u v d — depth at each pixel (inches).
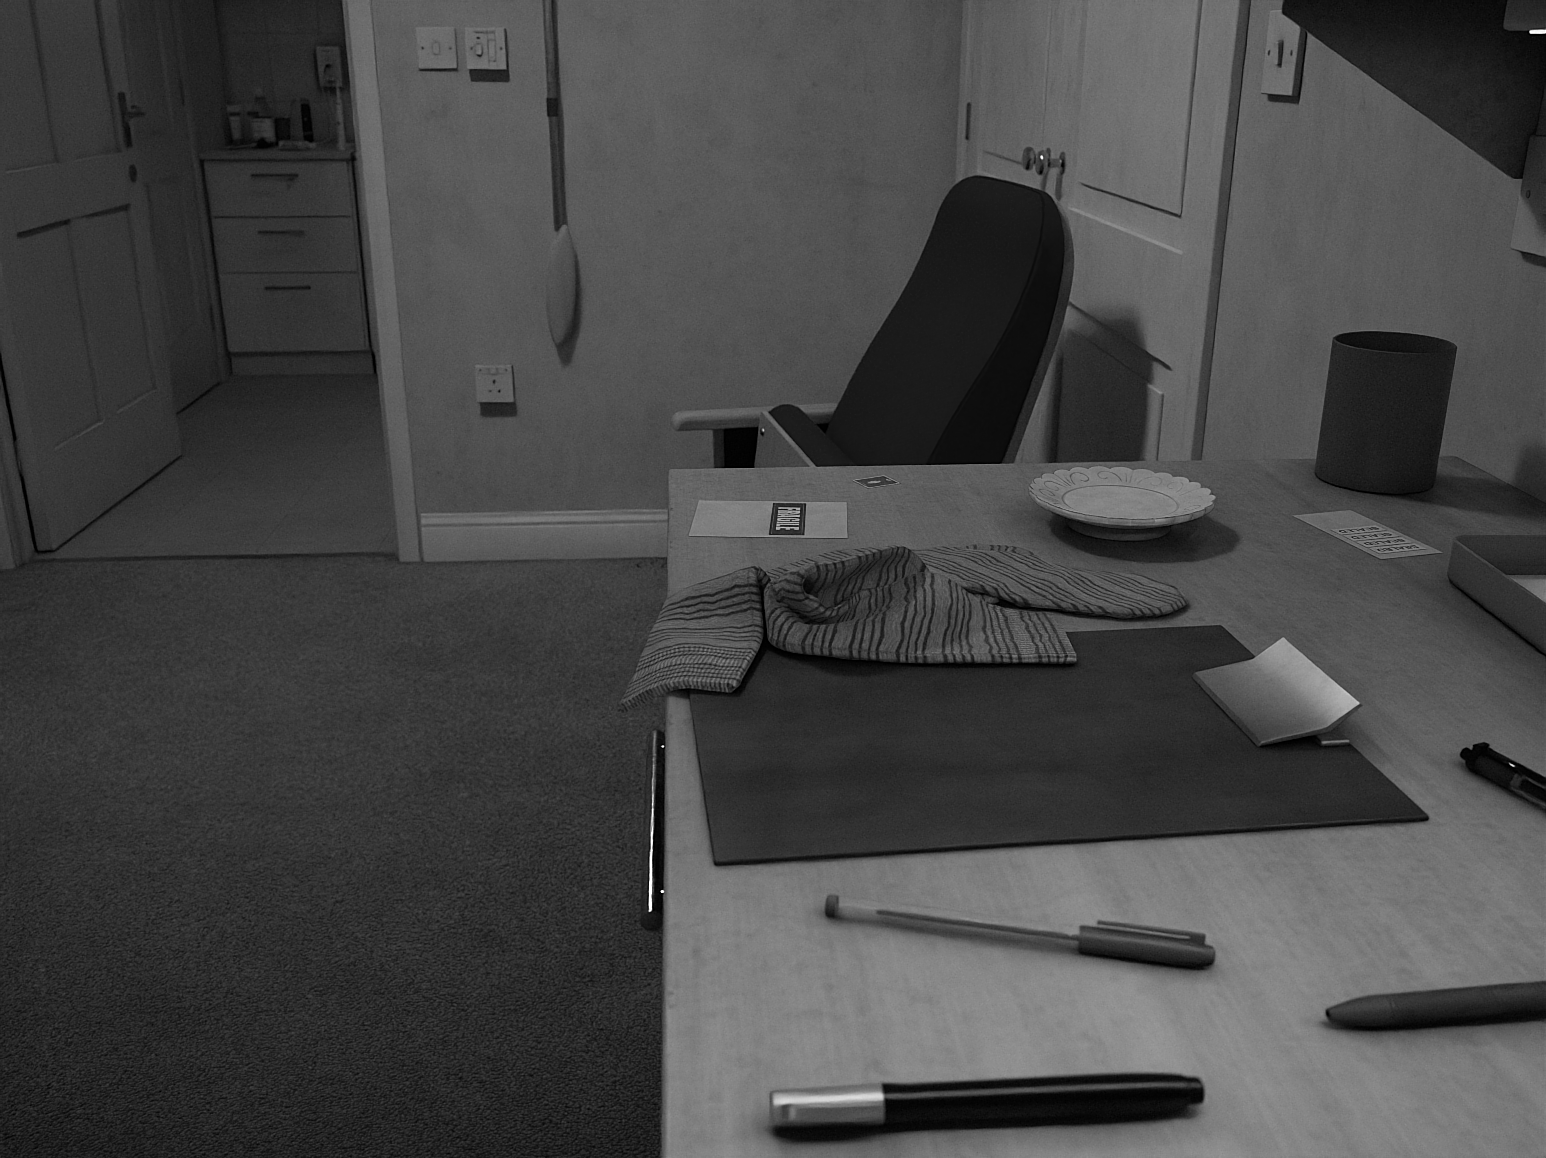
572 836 91.76
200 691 112.19
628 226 131.64
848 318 136.01
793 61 127.71
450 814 94.34
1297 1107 18.39
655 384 136.88
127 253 162.00
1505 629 33.60
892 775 26.51
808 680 30.48
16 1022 74.11
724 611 32.80
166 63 194.97
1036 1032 19.78
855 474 45.64
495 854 89.68
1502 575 33.69
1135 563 37.83
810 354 136.95
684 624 32.94
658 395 137.27
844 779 26.36
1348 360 43.31
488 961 79.19
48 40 142.48
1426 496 43.59
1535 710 29.48
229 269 212.54
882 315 136.14
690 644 31.65
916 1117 17.84
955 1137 17.87
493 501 139.73
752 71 127.76
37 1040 72.78
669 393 137.28
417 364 134.62
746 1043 19.54
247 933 81.61
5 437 135.63
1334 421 44.19
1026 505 42.60
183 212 201.34
